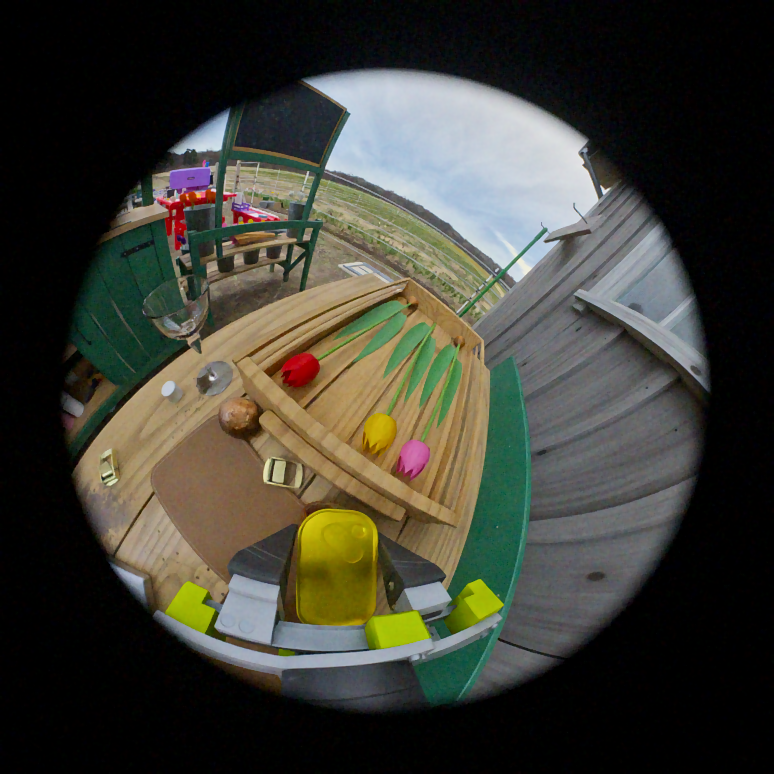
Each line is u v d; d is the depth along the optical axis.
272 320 0.250
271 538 0.069
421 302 0.472
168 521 0.065
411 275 3.024
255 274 1.333
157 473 0.078
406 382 0.307
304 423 0.138
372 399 0.257
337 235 2.829
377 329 0.346
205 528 0.086
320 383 0.230
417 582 0.057
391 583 0.064
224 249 0.595
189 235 0.301
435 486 0.227
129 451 0.061
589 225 0.161
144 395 0.096
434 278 3.754
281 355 0.206
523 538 0.141
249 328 0.222
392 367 0.308
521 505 0.179
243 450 0.148
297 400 0.204
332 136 0.317
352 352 0.284
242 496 0.125
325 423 0.207
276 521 0.130
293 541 0.082
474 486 0.273
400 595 0.054
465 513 0.237
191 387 0.142
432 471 0.242
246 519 0.115
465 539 0.210
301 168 0.433
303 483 0.168
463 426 0.337
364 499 0.148
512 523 0.170
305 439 0.153
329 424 0.209
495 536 0.175
